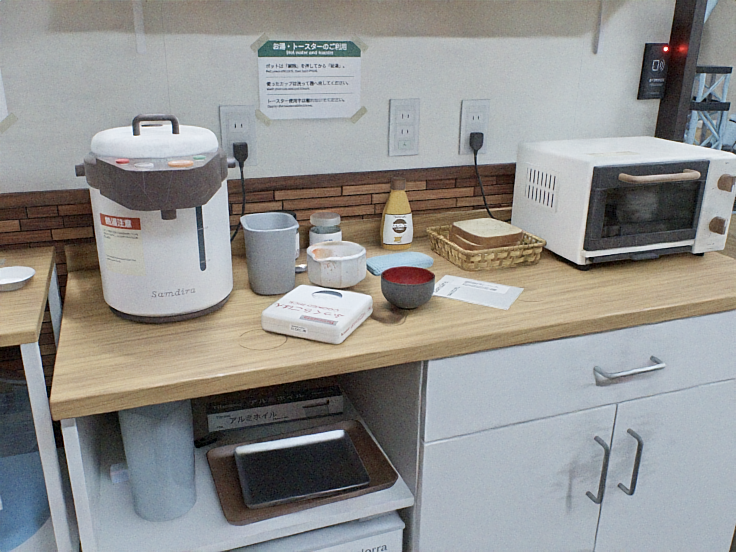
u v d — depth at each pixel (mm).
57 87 1183
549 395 1129
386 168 1453
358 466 1188
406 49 1381
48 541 1124
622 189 1513
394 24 1355
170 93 1251
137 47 1195
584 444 1198
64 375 884
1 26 1125
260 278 1144
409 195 1485
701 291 1204
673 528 1374
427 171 1474
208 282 1048
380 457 1213
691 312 1165
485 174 1528
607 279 1257
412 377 1078
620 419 1210
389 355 975
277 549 1074
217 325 1040
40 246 1252
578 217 1260
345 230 1428
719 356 1247
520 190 1434
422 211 1510
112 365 912
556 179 1301
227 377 896
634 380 1189
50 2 1138
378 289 1193
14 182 1209
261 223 1213
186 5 1212
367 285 1211
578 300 1156
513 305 1131
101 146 970
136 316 1036
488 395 1082
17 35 1137
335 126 1383
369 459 1221
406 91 1411
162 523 1061
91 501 961
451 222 1513
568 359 1117
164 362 922
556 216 1324
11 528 1152
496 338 1033
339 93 1360
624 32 1548
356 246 1226
